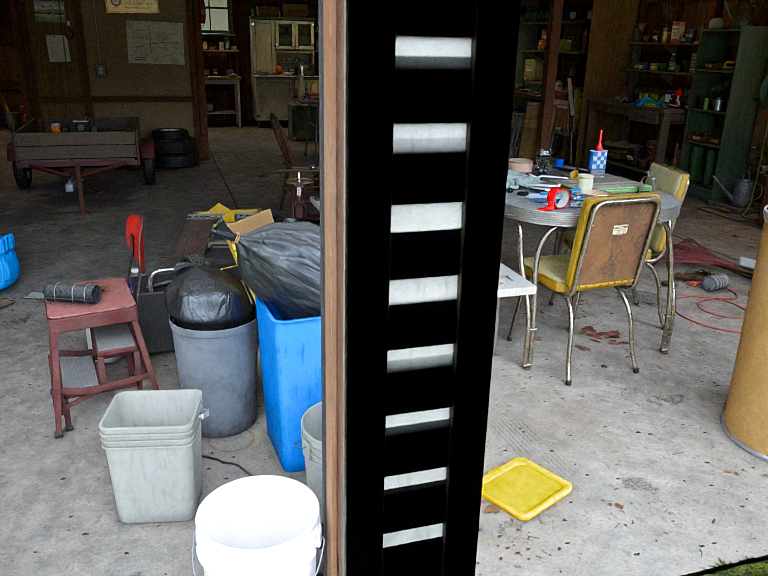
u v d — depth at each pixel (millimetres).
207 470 2510
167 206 6305
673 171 3666
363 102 1310
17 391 3024
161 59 8145
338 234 1466
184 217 5944
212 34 11574
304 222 2363
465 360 1568
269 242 2272
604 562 2113
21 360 3308
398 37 1314
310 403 2431
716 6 7160
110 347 2732
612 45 8334
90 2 7745
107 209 6146
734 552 2169
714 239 5675
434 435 1630
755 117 6775
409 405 1575
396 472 1623
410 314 1506
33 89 7835
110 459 2134
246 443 2682
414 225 1444
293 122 10305
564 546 2176
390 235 1417
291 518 1908
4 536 2159
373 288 1442
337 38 1345
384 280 1443
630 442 2753
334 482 1681
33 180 7249
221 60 11884
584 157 8567
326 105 1416
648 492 2449
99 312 2626
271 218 2550
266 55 11688
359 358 1485
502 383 3202
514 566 2088
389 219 1403
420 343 1530
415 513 1683
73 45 7830
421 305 1509
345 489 1592
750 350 2675
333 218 1464
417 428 1612
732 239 5688
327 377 1624
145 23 7974
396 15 1280
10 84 11019
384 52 1292
